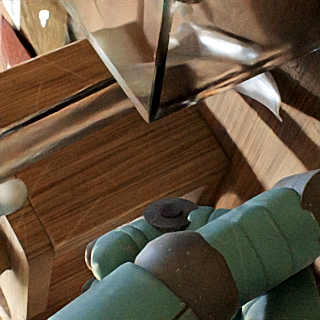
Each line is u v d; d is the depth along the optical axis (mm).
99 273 190
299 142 309
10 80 366
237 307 156
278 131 320
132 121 368
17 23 521
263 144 336
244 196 373
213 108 364
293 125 308
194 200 397
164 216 197
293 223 159
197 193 389
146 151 362
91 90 316
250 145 347
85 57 379
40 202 343
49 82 369
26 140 290
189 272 148
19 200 269
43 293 390
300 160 314
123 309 142
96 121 305
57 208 343
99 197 348
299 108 299
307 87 289
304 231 159
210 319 149
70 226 340
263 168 345
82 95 314
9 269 397
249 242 156
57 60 376
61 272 536
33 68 371
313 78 283
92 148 358
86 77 374
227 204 393
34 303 398
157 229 195
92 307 144
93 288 151
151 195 353
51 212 341
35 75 370
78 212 344
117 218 347
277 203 160
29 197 343
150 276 148
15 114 359
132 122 368
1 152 285
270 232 157
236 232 155
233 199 385
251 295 156
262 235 156
